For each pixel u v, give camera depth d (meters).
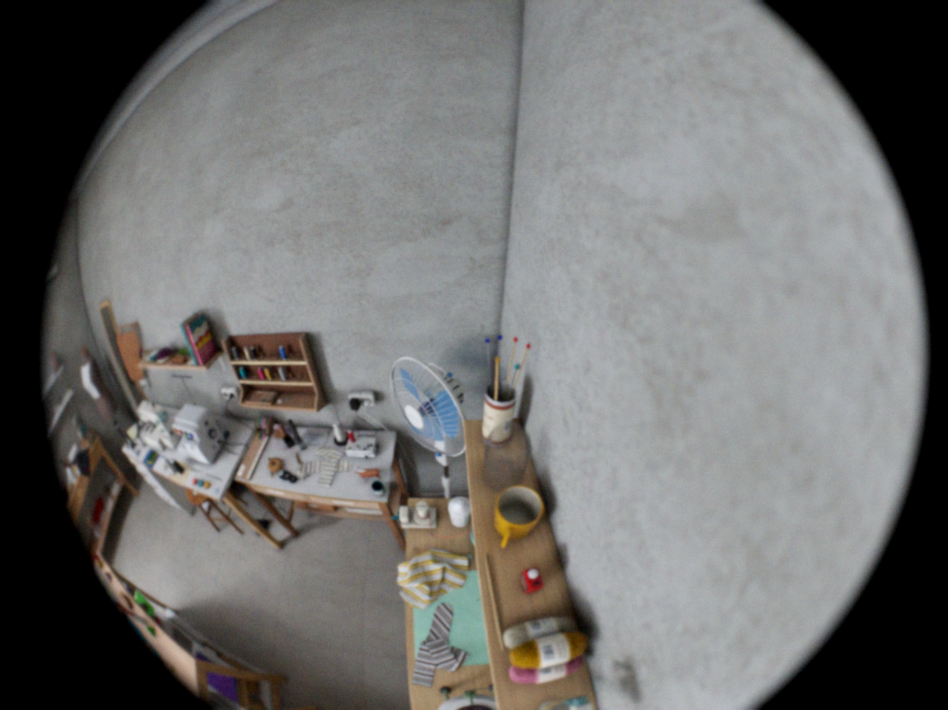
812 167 0.053
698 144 0.157
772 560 0.081
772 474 0.112
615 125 0.276
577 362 0.473
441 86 0.668
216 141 0.539
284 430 1.267
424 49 0.567
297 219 0.843
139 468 0.757
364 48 0.517
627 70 0.205
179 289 0.828
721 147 0.132
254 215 0.785
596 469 0.391
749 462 0.137
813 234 0.074
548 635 0.304
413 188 0.867
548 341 0.619
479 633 0.607
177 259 0.748
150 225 0.576
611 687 0.177
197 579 0.699
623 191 0.298
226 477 0.947
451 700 0.293
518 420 0.858
